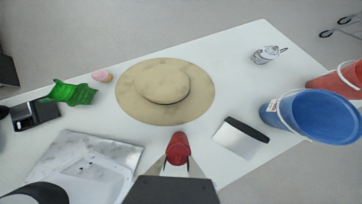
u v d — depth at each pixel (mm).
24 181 317
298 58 522
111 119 397
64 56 1295
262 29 576
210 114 418
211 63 494
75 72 1233
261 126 411
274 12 1699
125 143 369
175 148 220
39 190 215
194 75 457
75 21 1478
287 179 975
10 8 1509
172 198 95
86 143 356
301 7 1764
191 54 505
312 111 362
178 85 332
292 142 396
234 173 357
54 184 235
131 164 342
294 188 955
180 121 399
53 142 353
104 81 428
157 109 402
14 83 1118
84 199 243
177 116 401
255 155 377
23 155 351
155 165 173
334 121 312
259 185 952
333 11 1763
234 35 554
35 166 330
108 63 1287
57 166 332
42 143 364
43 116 382
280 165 1009
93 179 273
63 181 248
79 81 440
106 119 397
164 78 342
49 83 1178
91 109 406
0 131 370
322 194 948
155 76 342
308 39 1540
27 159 347
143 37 1435
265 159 375
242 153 375
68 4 1578
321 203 927
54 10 1529
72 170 278
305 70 501
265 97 450
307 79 486
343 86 348
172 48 512
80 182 257
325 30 1482
